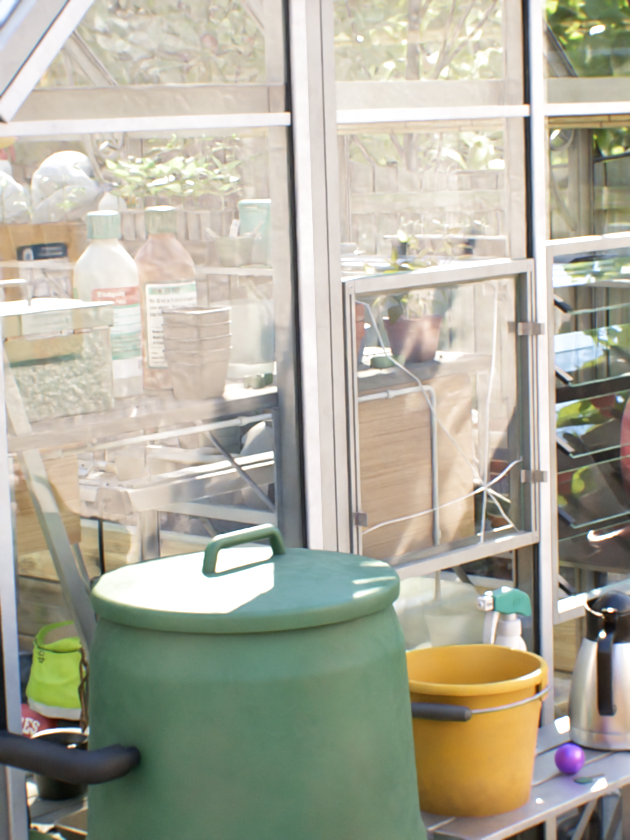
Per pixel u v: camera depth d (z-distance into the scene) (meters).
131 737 2.371
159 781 2.351
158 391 2.940
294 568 2.440
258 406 2.874
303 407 2.859
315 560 2.481
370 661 2.379
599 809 4.627
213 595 2.358
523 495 3.255
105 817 2.420
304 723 2.331
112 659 2.394
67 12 2.503
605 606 3.149
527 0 3.167
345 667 2.353
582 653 3.170
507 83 3.211
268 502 2.934
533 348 3.222
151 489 2.989
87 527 7.026
